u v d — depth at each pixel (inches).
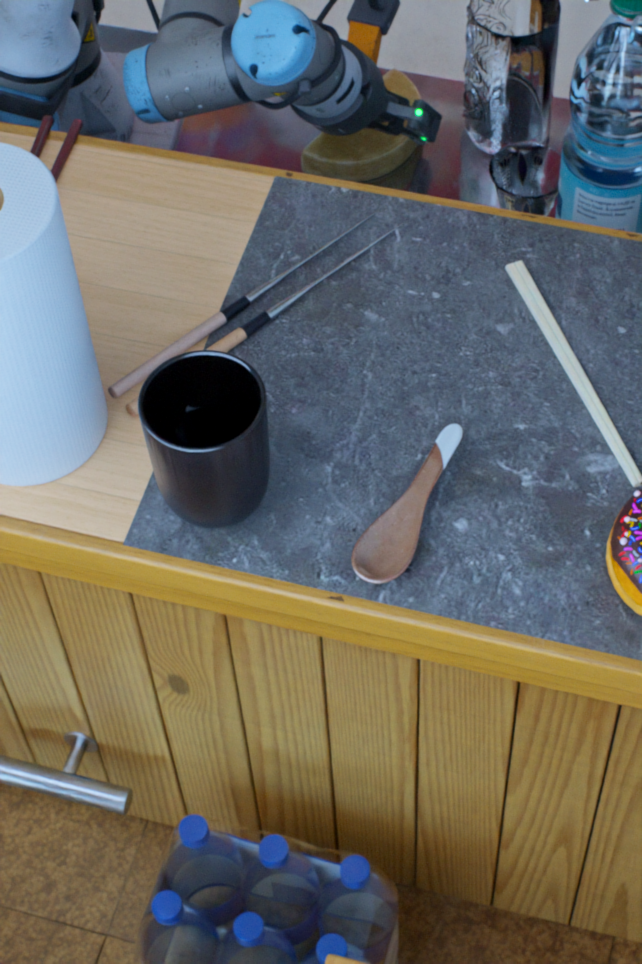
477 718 66.57
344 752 72.45
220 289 47.45
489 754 68.82
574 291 46.88
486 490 43.20
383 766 72.51
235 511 41.51
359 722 69.73
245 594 42.26
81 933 82.21
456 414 44.61
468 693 65.11
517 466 43.59
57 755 81.78
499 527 42.55
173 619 66.94
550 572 41.74
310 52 51.15
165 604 66.11
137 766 80.07
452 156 61.69
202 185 49.79
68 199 49.69
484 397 44.90
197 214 49.13
